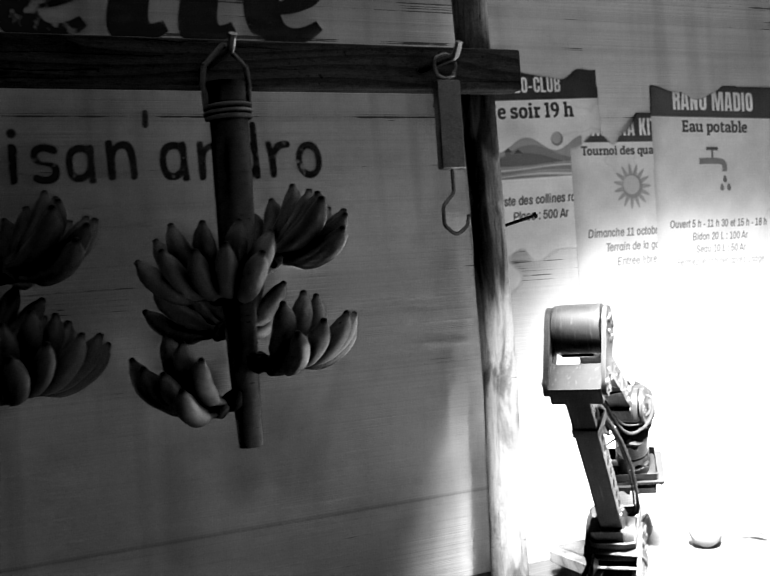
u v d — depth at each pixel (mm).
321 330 1335
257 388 1421
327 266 1805
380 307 1847
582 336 1322
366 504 1832
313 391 1792
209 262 1325
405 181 1871
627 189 2076
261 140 1756
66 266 1243
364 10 1840
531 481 1977
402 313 1865
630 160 2080
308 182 1792
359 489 1827
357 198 1830
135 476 1662
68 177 1622
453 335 1909
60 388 1246
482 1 1744
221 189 1399
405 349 1867
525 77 1977
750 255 2212
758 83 2230
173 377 1381
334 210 1812
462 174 1920
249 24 1747
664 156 2117
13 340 1197
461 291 1917
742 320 2205
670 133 2124
